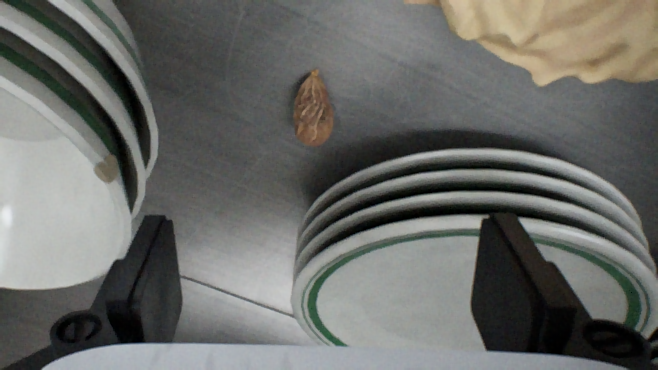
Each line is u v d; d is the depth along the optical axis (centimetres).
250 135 30.9
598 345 10.9
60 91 17.5
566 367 8.4
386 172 28.6
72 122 17.0
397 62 25.7
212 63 27.6
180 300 16.9
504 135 27.9
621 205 27.6
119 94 19.8
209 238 39.1
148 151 23.1
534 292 12.0
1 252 25.9
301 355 9.0
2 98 24.7
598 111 25.9
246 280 42.6
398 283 30.7
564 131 27.1
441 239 26.4
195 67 27.9
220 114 30.1
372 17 24.2
